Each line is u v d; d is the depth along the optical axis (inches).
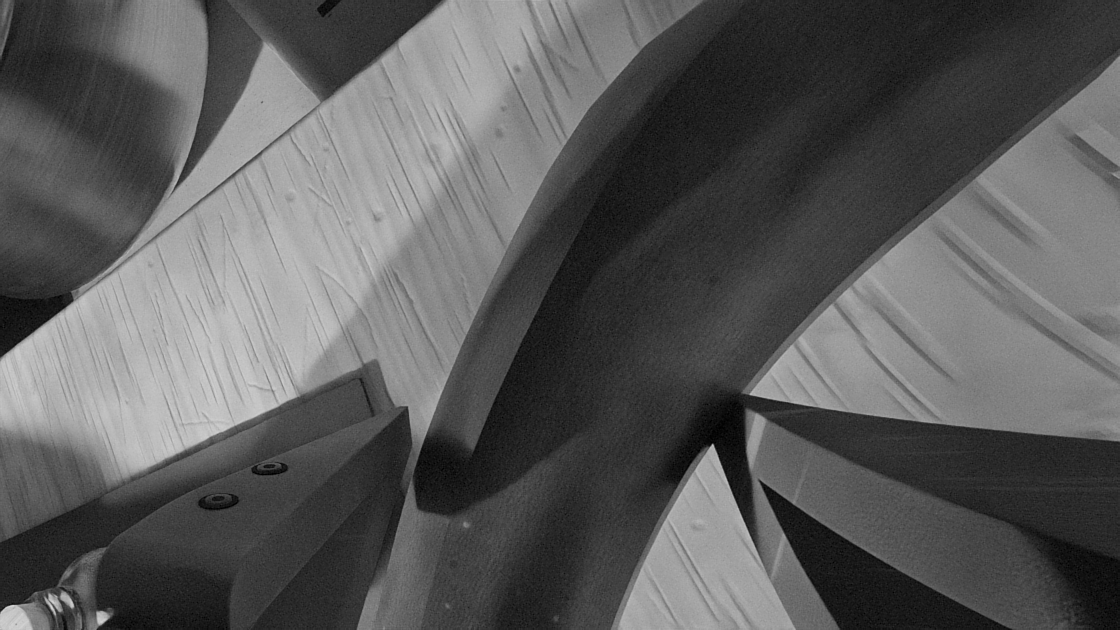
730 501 7.46
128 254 35.64
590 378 4.37
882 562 3.75
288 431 10.19
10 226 26.58
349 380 9.78
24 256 28.68
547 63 8.42
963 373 6.84
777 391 7.29
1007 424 6.76
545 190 4.82
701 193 4.06
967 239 6.88
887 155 3.95
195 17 27.69
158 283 11.71
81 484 12.74
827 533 3.88
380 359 9.53
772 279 4.12
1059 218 6.75
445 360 9.05
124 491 12.00
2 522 13.97
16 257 28.59
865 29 3.88
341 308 9.85
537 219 4.75
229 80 32.17
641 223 4.18
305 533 3.82
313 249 10.10
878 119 3.92
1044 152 6.81
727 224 4.05
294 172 10.27
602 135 4.44
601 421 4.38
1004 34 3.86
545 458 4.50
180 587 3.23
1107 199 6.70
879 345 7.01
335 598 4.57
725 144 4.01
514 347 4.63
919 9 3.85
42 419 13.31
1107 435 6.63
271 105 30.94
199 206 11.23
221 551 3.27
